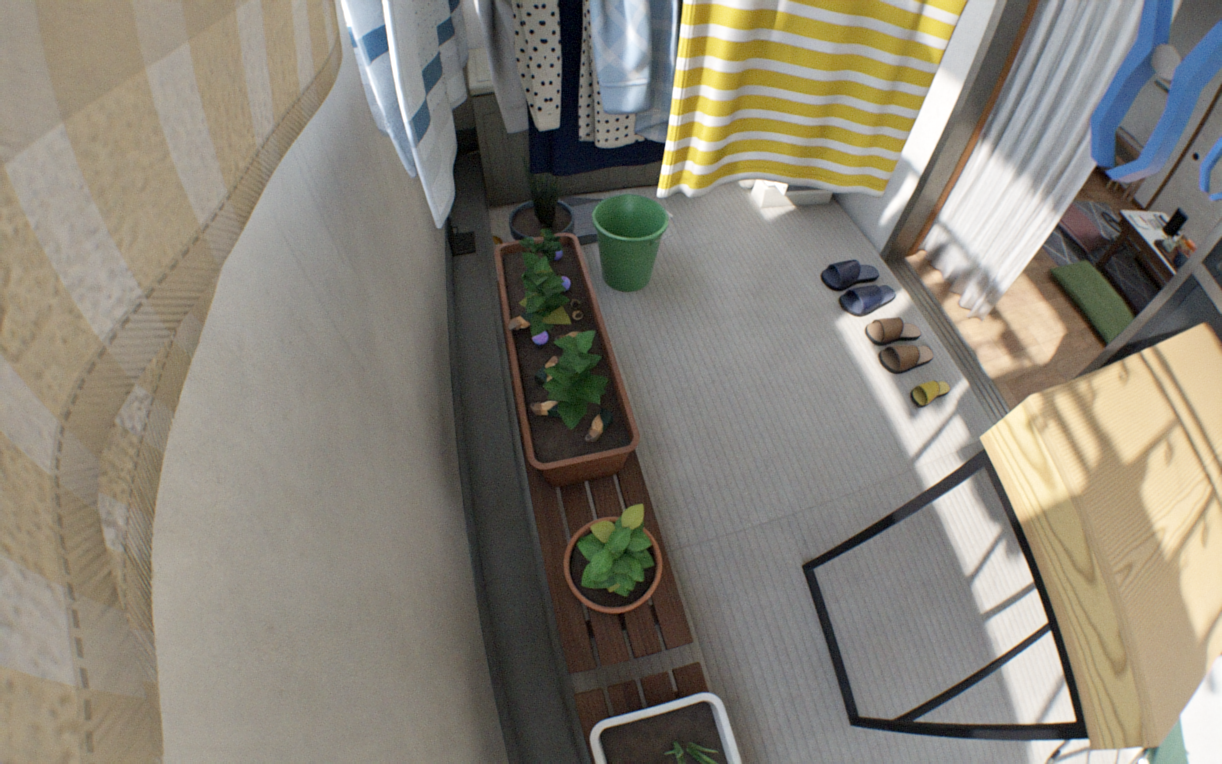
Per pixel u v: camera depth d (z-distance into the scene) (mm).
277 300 386
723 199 2027
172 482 207
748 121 387
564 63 720
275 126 99
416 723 448
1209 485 363
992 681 913
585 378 893
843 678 952
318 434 432
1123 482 383
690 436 1366
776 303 1674
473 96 1522
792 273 1769
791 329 1606
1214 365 506
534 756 875
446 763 482
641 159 928
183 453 223
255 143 90
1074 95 922
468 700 678
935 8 293
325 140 541
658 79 485
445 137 489
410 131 359
